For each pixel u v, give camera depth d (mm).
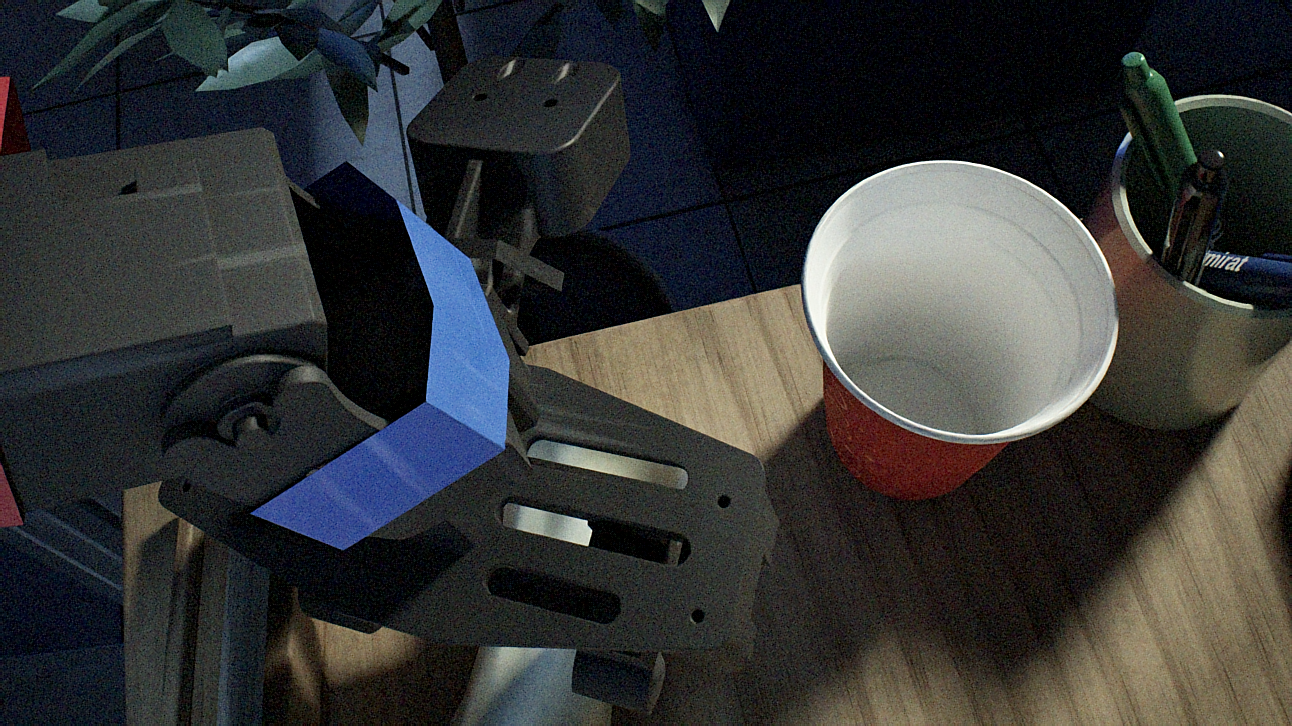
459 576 280
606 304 1023
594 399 294
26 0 1599
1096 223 367
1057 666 370
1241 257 347
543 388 300
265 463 206
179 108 1473
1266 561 377
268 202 209
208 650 398
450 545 280
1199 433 402
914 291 393
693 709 378
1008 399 384
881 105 1252
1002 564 389
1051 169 1286
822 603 390
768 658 383
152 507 435
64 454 196
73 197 206
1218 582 376
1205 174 301
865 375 426
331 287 262
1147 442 403
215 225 205
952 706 368
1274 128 362
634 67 1421
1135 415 398
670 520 272
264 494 213
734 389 431
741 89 1182
